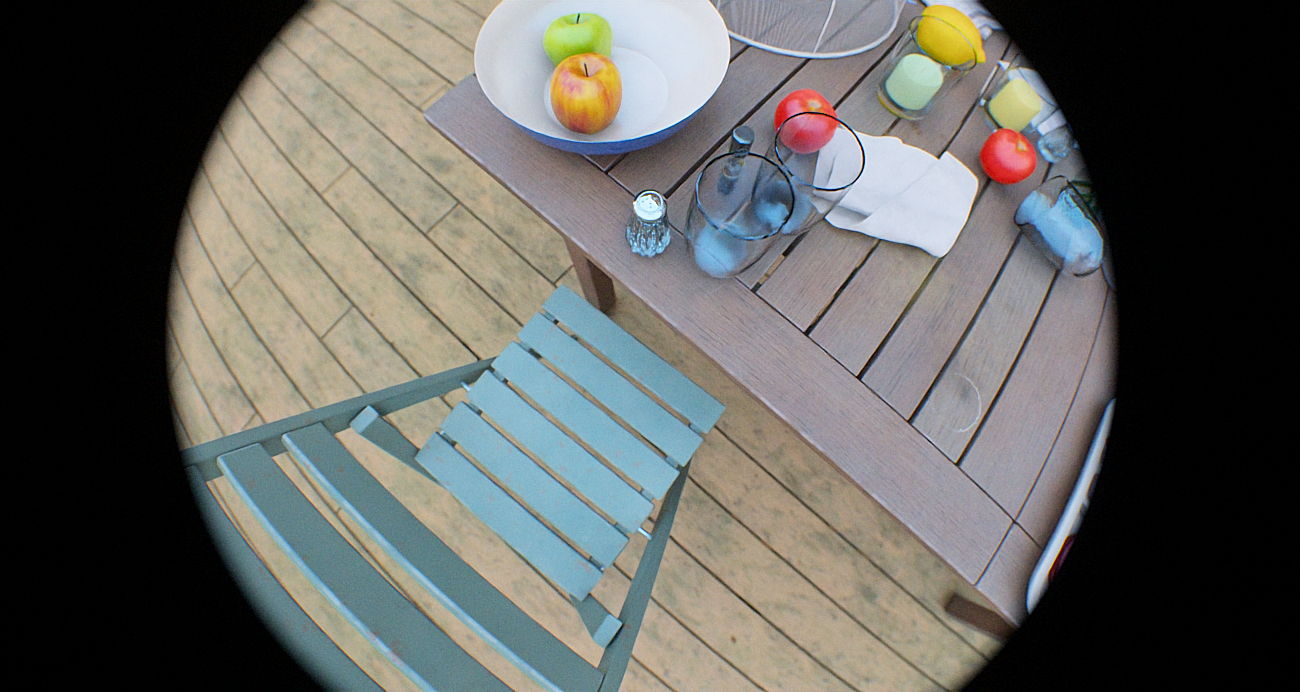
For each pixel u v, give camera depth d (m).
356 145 1.275
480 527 1.031
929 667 0.960
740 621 0.992
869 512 1.057
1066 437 0.376
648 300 0.399
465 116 0.443
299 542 0.302
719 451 1.086
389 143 1.276
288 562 0.988
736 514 1.052
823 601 1.005
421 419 1.088
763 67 0.466
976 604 0.905
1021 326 0.402
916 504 0.361
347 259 1.184
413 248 1.196
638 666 0.964
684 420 1.102
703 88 0.413
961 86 0.474
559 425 1.093
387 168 1.255
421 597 0.986
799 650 0.976
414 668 0.278
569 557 0.598
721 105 0.451
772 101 0.456
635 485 1.064
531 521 0.608
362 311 1.151
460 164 1.261
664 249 0.411
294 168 1.259
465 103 0.447
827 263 0.411
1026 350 0.396
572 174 0.428
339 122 1.296
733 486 1.067
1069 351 0.397
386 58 1.362
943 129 0.455
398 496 1.041
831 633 0.987
